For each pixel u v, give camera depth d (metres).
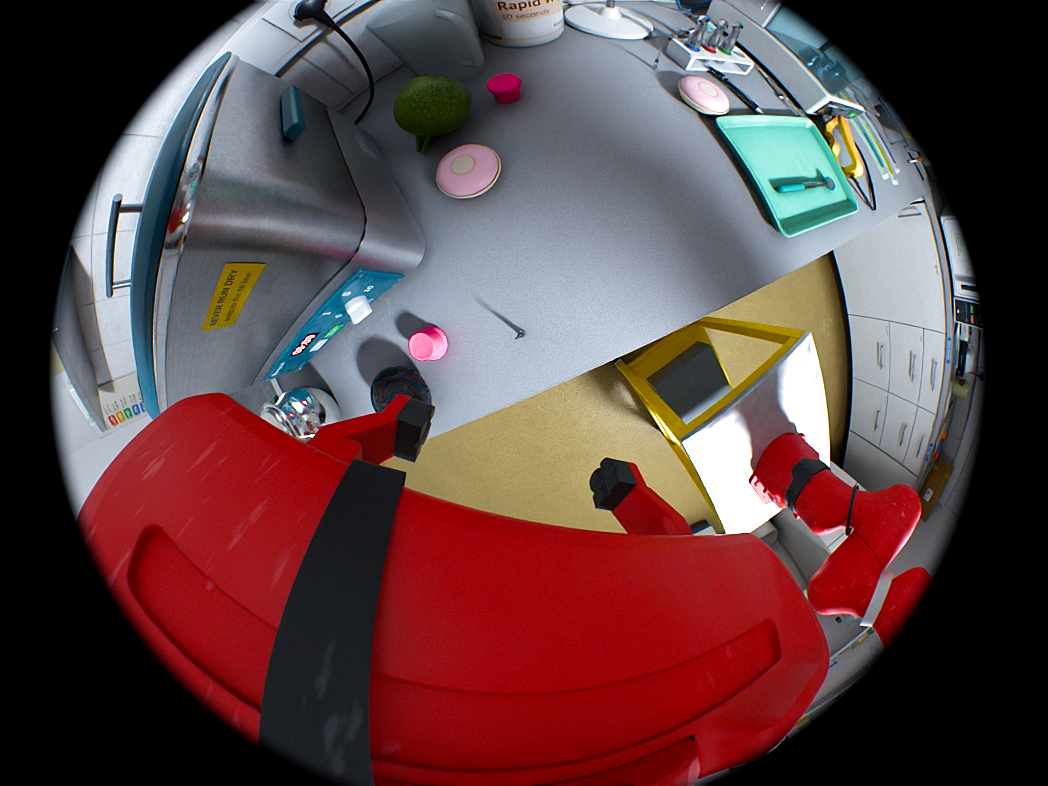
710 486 0.434
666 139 0.190
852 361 0.756
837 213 0.136
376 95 0.209
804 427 0.360
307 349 0.274
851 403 0.846
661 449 1.234
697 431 0.412
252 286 0.110
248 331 0.147
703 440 0.412
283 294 0.146
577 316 0.269
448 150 0.234
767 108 0.117
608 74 0.167
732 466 0.415
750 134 0.151
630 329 0.263
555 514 1.451
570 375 0.287
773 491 0.334
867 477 0.604
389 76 0.194
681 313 0.248
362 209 0.156
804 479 0.265
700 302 0.240
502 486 1.448
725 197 0.197
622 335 0.266
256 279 0.108
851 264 0.543
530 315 0.276
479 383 0.307
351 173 0.152
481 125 0.219
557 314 0.272
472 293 0.280
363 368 0.330
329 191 0.121
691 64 0.117
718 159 0.182
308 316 0.207
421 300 0.291
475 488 1.486
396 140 0.235
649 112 0.180
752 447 0.397
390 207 0.202
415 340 0.273
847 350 0.818
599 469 0.107
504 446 1.370
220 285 0.083
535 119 0.209
